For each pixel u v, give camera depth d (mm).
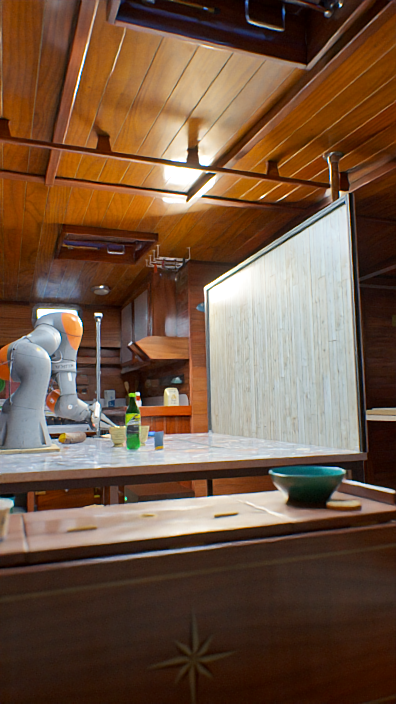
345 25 1480
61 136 2121
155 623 843
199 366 3911
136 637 830
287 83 1826
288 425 2363
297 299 2302
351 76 1786
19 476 1458
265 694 894
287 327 2385
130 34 1565
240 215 3225
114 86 1840
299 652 924
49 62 1701
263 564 917
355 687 954
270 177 2464
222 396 3140
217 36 1547
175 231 3420
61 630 793
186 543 900
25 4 1439
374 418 3592
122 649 821
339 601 962
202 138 2238
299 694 915
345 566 974
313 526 988
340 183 2603
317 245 2152
